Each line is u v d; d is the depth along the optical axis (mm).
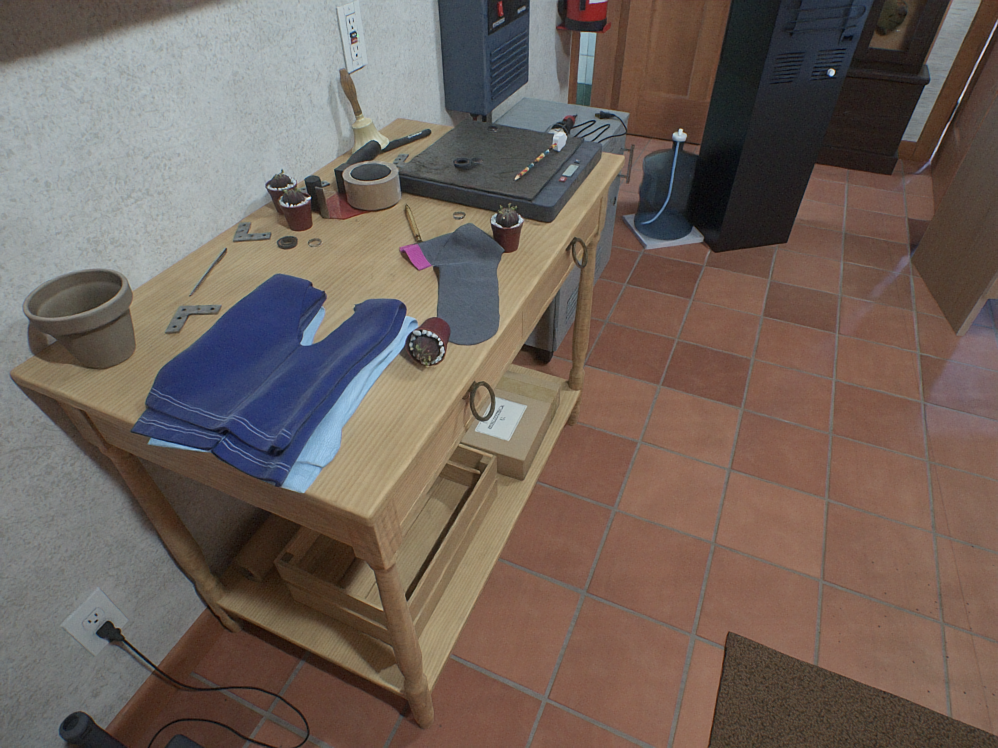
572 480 1653
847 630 1350
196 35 914
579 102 3674
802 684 1259
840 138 3023
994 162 1998
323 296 873
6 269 763
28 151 749
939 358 2020
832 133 3024
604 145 1790
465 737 1196
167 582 1171
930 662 1299
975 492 1623
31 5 711
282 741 1191
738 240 2485
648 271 2401
